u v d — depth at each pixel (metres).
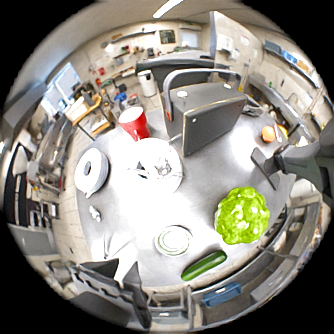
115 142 0.352
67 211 1.034
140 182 0.217
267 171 0.205
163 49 1.733
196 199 0.234
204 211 0.217
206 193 0.237
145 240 0.196
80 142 1.805
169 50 1.814
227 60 0.758
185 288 0.386
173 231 0.196
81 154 0.364
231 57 0.624
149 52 1.637
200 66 0.627
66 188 1.281
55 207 0.925
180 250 0.167
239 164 0.255
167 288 0.411
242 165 0.252
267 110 1.148
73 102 1.919
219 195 0.228
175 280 0.116
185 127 0.169
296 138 0.512
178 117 0.171
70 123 1.871
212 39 0.433
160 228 0.211
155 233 0.205
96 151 0.277
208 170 0.263
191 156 0.287
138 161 0.246
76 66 0.818
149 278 0.123
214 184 0.243
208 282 0.393
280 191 0.172
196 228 0.200
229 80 0.898
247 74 0.994
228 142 0.293
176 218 0.219
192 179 0.258
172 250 0.170
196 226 0.202
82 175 0.249
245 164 0.251
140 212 0.234
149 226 0.215
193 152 0.292
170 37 1.247
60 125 1.374
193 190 0.245
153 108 1.817
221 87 0.186
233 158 0.266
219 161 0.269
